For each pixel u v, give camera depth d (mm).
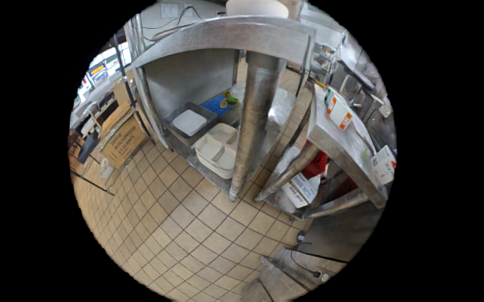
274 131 821
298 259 260
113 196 543
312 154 223
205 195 766
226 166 526
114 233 293
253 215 694
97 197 414
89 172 528
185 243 513
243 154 228
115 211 455
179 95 784
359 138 156
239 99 1042
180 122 704
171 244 477
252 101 133
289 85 2127
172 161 901
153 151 941
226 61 932
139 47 142
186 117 733
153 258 323
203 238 565
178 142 719
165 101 700
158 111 694
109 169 533
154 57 132
